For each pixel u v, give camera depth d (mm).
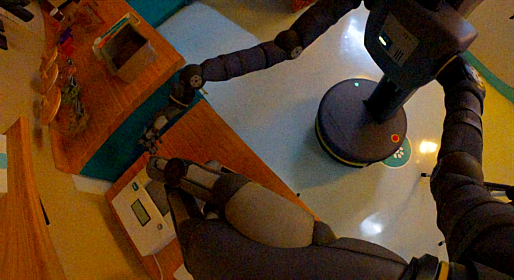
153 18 1875
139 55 603
